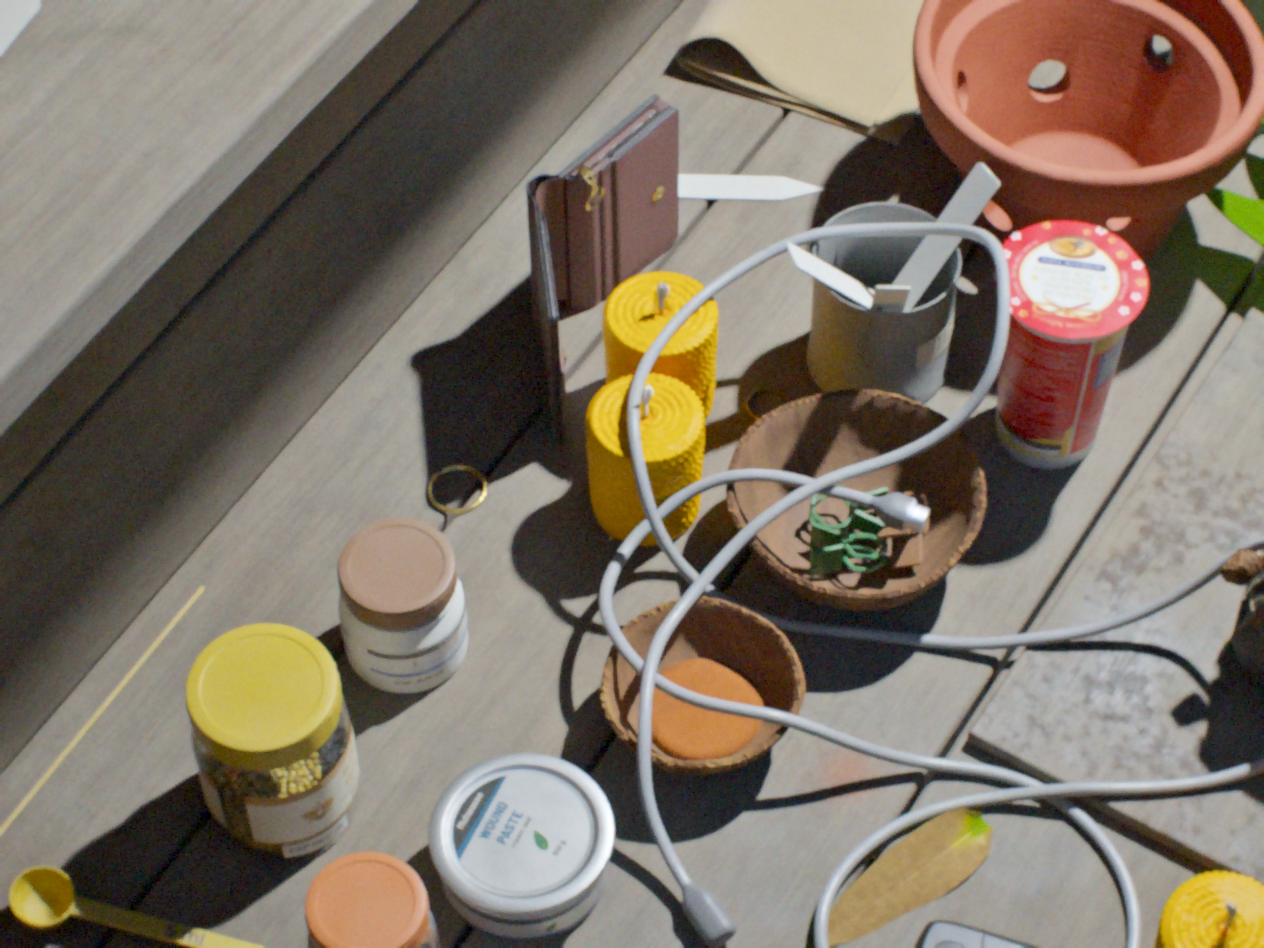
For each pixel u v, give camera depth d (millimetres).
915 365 1337
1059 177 1300
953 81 1376
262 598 1298
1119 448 1347
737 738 1238
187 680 1164
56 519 1184
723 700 1213
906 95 1485
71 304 786
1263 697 1249
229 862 1213
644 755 1200
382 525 1244
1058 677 1257
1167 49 1515
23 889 1194
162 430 1232
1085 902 1197
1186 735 1237
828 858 1212
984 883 1204
